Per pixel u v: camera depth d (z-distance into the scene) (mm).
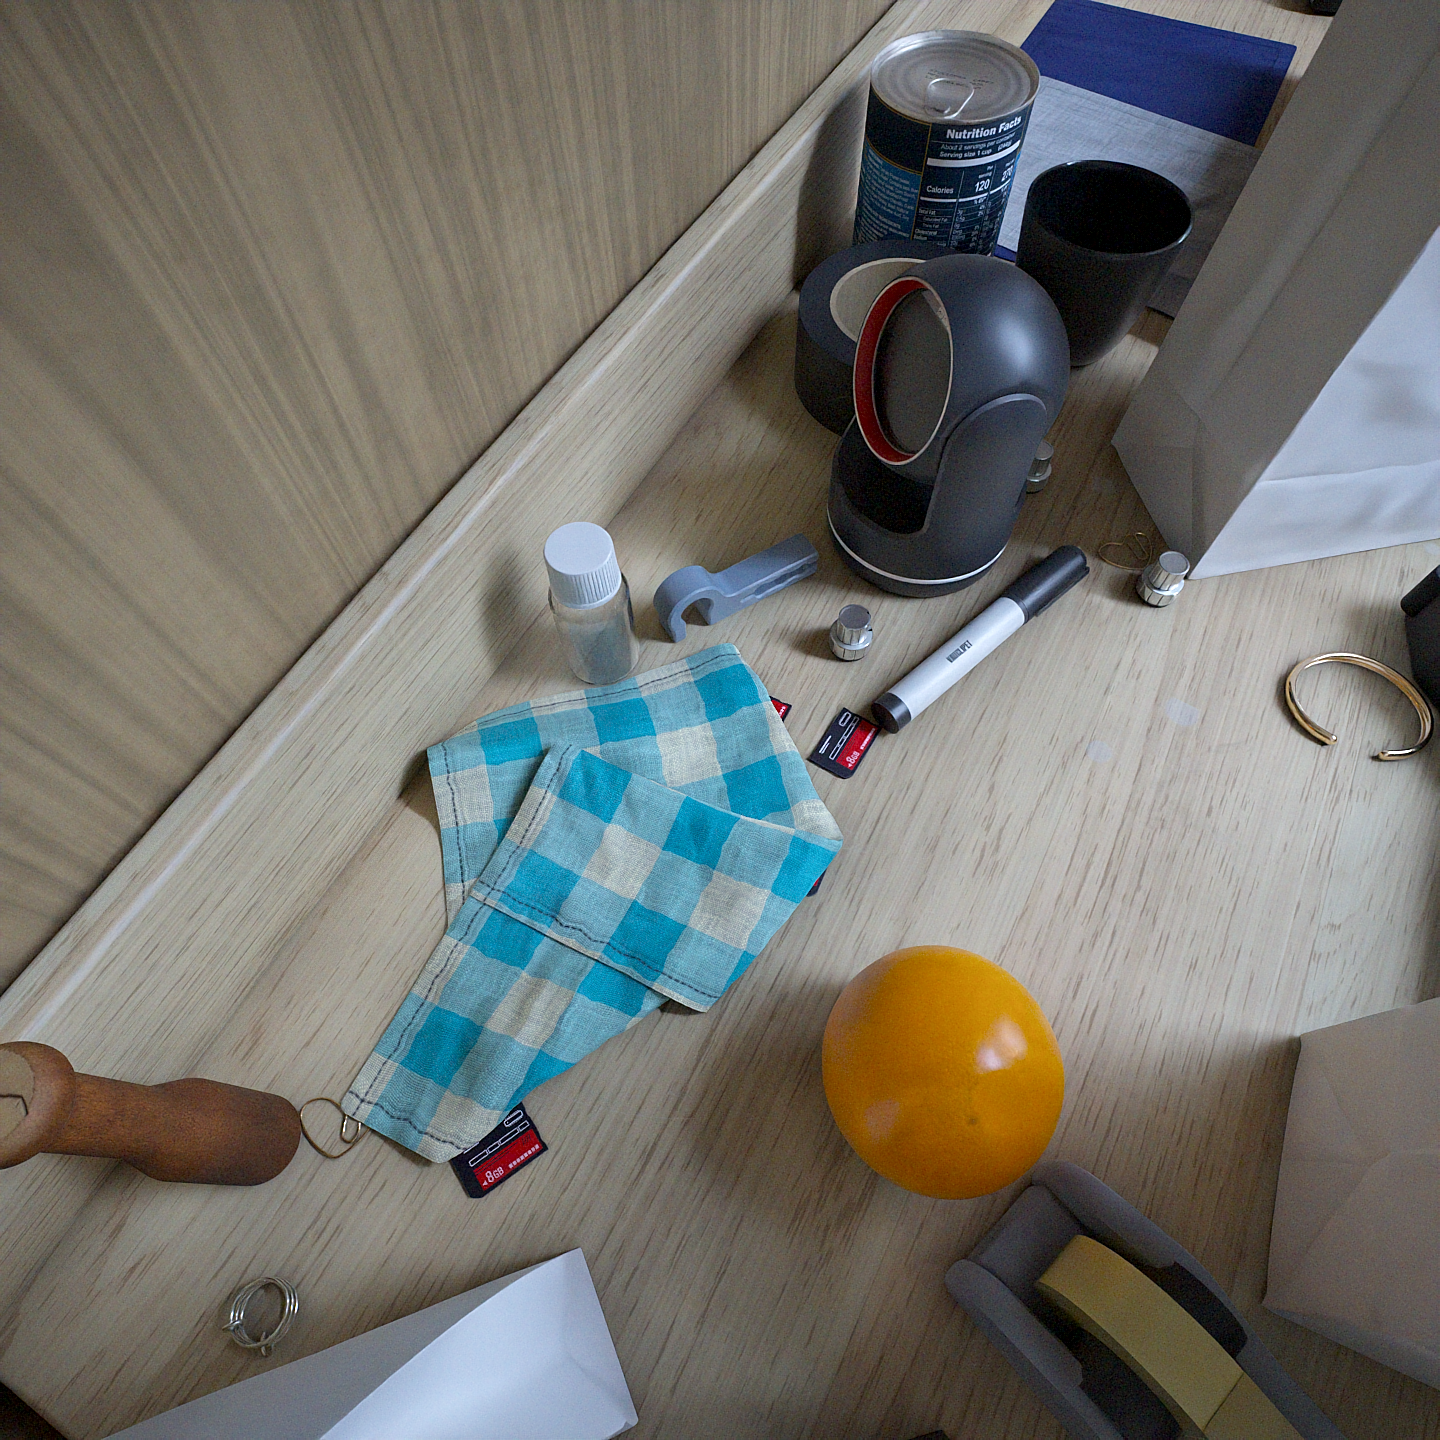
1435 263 298
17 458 217
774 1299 306
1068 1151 326
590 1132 332
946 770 399
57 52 189
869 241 524
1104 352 507
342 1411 110
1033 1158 270
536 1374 250
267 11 224
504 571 395
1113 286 457
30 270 202
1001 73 468
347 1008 354
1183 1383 235
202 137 223
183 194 225
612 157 376
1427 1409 289
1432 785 392
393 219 288
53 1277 312
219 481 272
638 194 405
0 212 192
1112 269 448
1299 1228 301
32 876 271
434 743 403
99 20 193
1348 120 314
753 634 435
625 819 382
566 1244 315
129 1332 304
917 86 464
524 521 392
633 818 382
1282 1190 315
